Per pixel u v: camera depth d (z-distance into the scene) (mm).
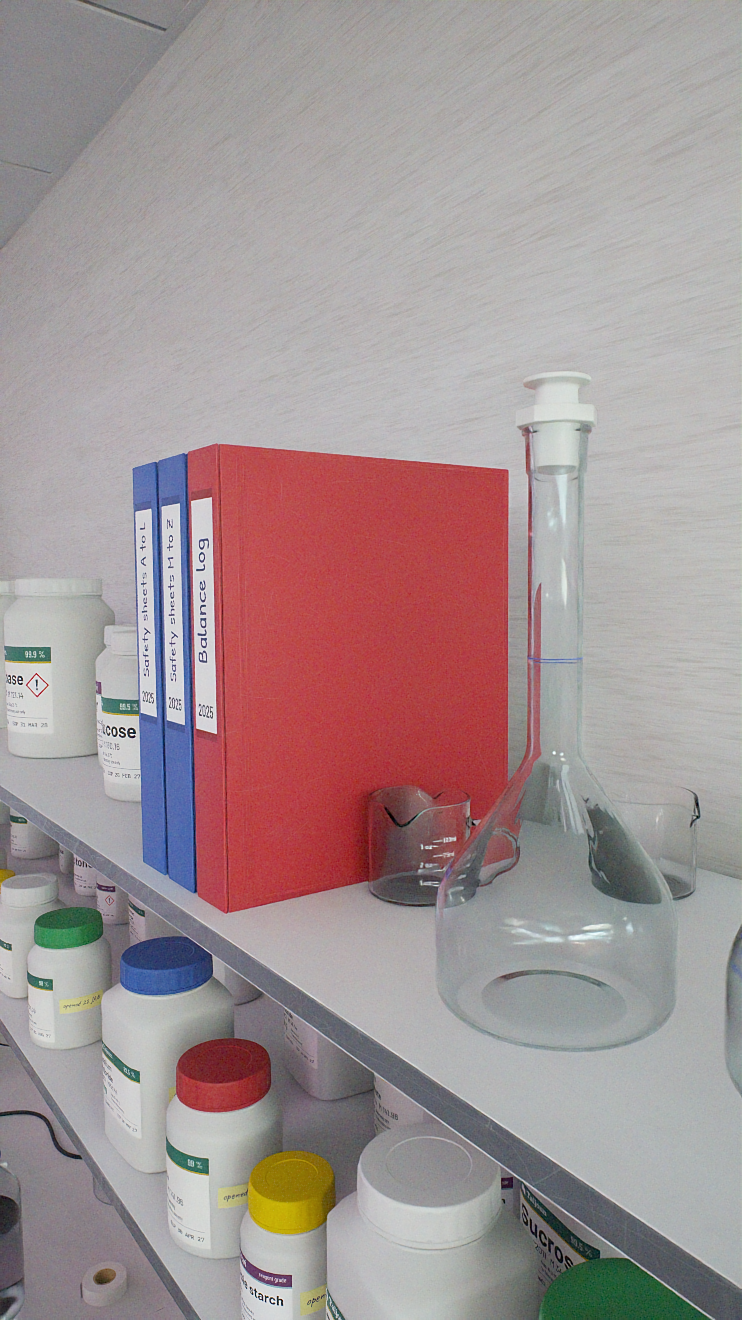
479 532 740
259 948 568
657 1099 398
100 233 1764
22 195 2025
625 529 784
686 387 729
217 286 1378
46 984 1021
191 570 645
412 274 1001
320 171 1137
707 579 722
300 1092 939
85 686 1215
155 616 702
